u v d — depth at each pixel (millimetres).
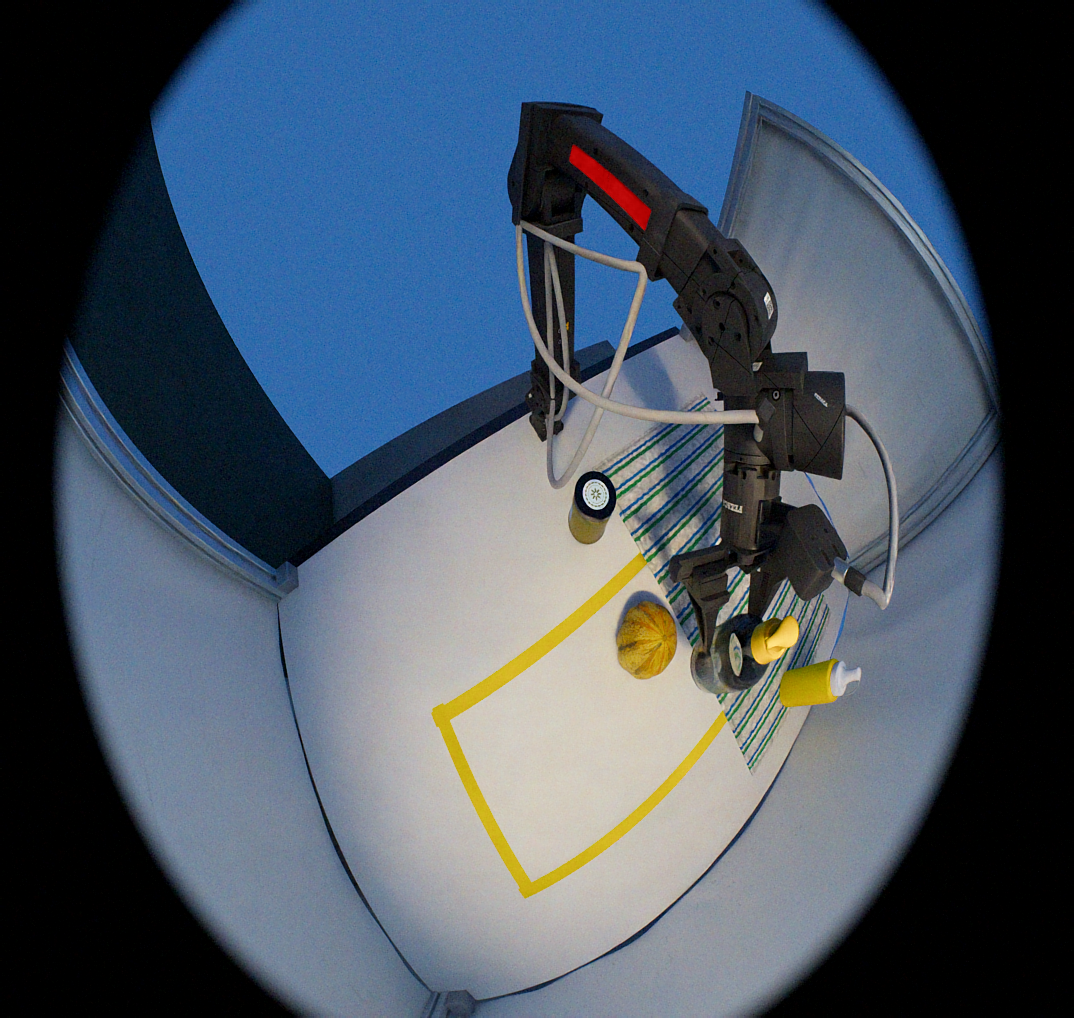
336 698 339
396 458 1664
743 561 175
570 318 368
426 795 288
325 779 271
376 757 306
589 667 375
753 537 175
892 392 197
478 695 360
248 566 313
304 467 1271
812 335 375
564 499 493
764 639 149
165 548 139
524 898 211
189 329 393
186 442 401
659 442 538
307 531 1144
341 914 114
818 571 98
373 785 283
